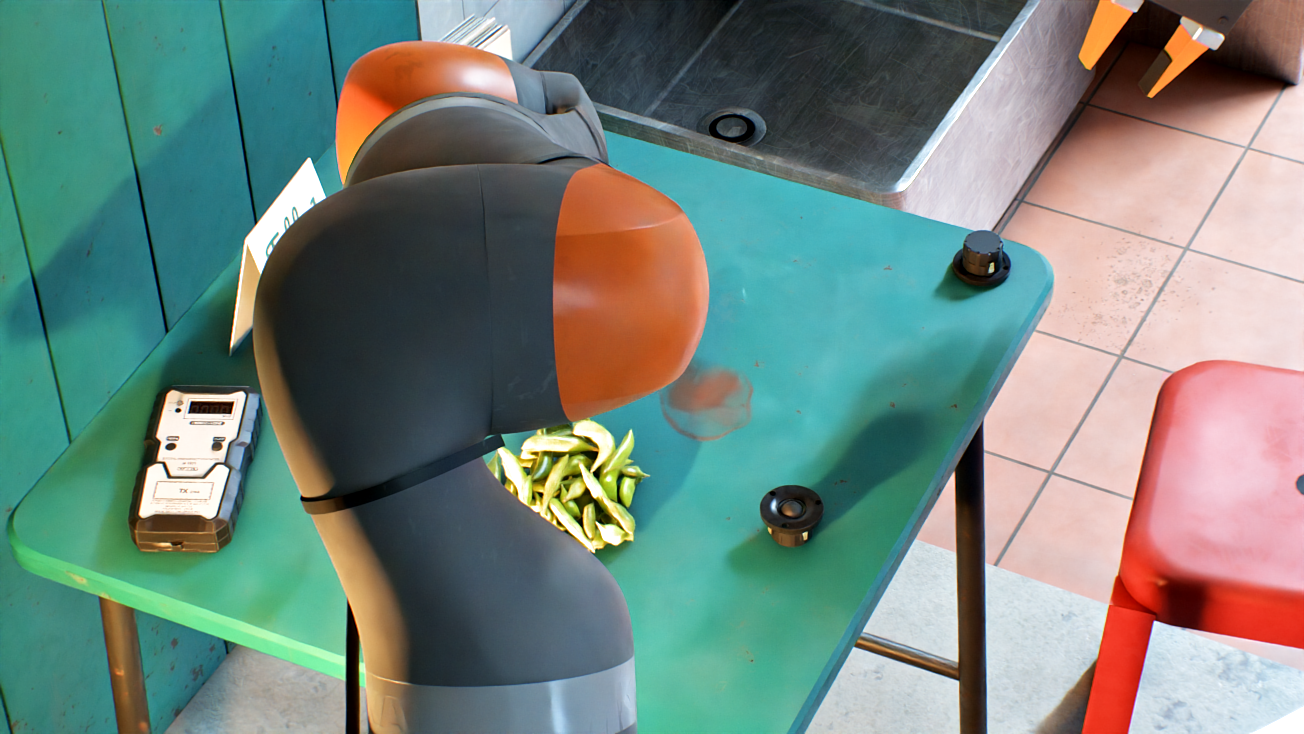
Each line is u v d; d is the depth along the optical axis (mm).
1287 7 3638
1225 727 2979
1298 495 2578
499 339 1476
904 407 2276
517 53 3285
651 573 2160
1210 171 3593
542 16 3314
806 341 2332
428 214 1484
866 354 2319
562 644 1505
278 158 2873
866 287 2375
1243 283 3448
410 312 1473
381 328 1475
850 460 2237
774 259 2403
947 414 2269
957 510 2550
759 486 2220
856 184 3126
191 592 2161
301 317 1484
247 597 2156
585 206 1498
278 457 2257
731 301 2368
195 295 2811
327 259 1482
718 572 2159
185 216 2754
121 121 2614
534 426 1523
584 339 1485
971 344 2324
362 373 1480
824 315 2353
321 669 2126
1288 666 3034
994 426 3293
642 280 1493
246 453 2242
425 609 1495
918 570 3142
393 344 1476
